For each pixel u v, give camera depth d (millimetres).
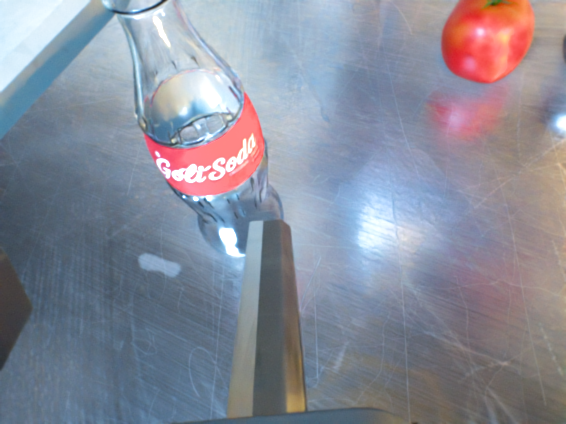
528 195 265
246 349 60
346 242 265
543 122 291
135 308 260
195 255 273
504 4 279
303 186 289
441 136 295
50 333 259
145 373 240
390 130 303
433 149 291
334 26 365
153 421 227
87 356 249
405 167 286
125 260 277
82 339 254
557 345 221
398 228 265
